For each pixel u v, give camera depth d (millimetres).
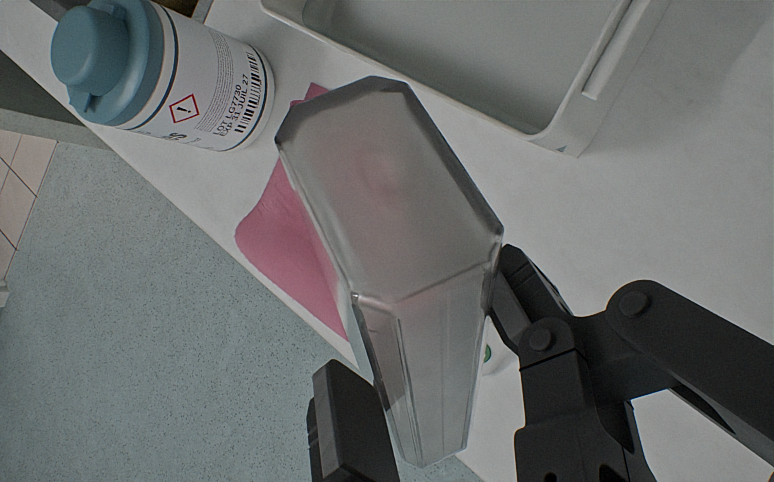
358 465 148
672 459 440
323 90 617
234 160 685
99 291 2234
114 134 800
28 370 2444
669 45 457
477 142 533
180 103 567
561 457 101
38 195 2478
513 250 155
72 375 2290
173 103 562
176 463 1974
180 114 576
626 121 470
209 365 1922
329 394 163
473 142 535
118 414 2139
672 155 452
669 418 443
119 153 796
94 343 2232
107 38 519
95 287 2248
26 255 2499
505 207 516
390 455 164
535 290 141
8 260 2568
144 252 2116
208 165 706
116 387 2153
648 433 449
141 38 527
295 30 649
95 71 521
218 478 1875
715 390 96
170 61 543
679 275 445
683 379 101
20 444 2444
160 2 890
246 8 688
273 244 605
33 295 2456
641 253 459
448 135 548
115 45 525
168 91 551
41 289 2429
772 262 415
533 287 142
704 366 100
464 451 523
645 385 122
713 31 442
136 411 2090
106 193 2246
